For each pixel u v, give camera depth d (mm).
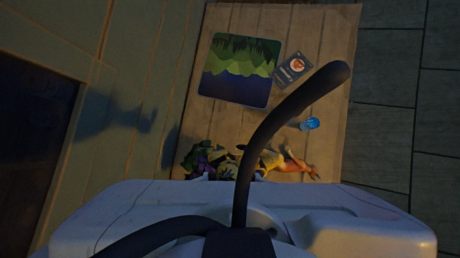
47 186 1116
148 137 431
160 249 77
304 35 562
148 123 422
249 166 56
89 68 249
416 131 1237
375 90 1310
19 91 1109
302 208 109
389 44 1337
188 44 561
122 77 320
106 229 85
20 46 182
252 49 584
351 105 1323
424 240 74
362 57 1355
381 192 1223
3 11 168
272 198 116
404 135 1243
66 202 251
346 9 551
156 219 93
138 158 406
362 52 1360
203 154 441
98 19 262
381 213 96
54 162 1110
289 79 548
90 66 250
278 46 570
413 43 1312
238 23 607
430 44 1294
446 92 1239
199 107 591
